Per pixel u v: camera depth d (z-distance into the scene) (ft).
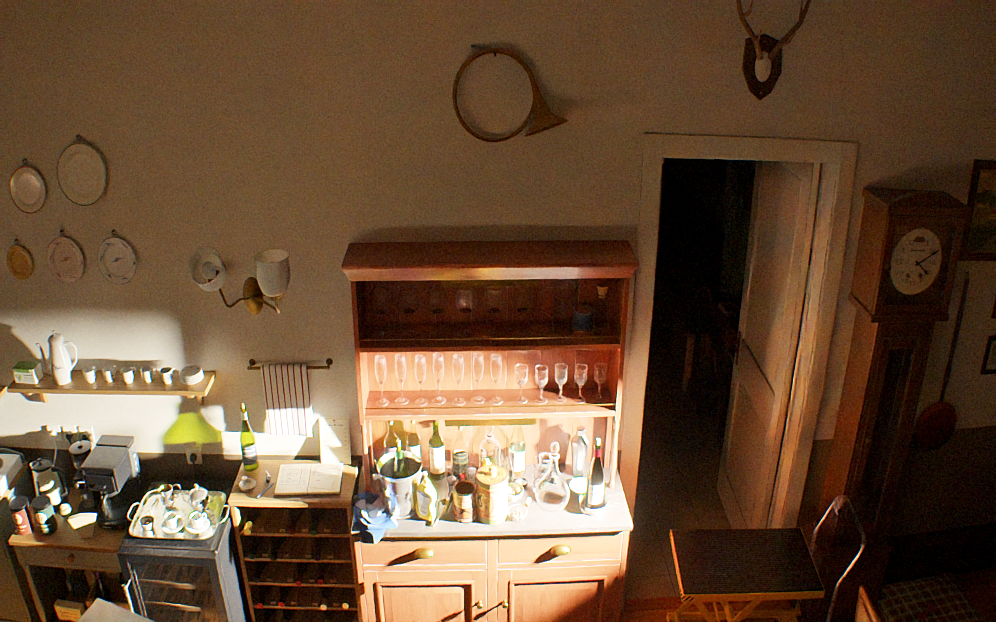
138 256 11.426
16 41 10.141
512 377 12.323
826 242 11.927
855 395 12.291
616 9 10.558
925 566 14.423
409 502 11.544
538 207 11.505
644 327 12.202
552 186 11.405
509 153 11.205
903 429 12.269
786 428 13.588
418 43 10.597
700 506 16.938
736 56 10.847
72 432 12.429
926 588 13.853
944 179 11.627
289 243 11.497
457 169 11.248
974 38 10.826
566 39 10.676
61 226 11.177
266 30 10.402
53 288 11.519
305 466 12.470
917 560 14.364
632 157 11.308
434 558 11.696
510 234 11.627
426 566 11.744
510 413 11.772
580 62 10.797
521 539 11.646
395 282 11.681
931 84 11.072
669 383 21.607
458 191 11.362
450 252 11.164
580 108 11.025
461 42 10.623
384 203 11.366
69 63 10.332
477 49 10.668
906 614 13.316
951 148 11.448
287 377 12.005
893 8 10.648
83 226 11.203
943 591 13.726
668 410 20.397
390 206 11.386
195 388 11.650
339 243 11.539
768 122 11.205
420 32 10.545
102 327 11.797
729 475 16.594
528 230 11.619
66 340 11.841
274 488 12.016
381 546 11.575
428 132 11.039
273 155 11.025
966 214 10.865
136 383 11.718
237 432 12.563
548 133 11.130
